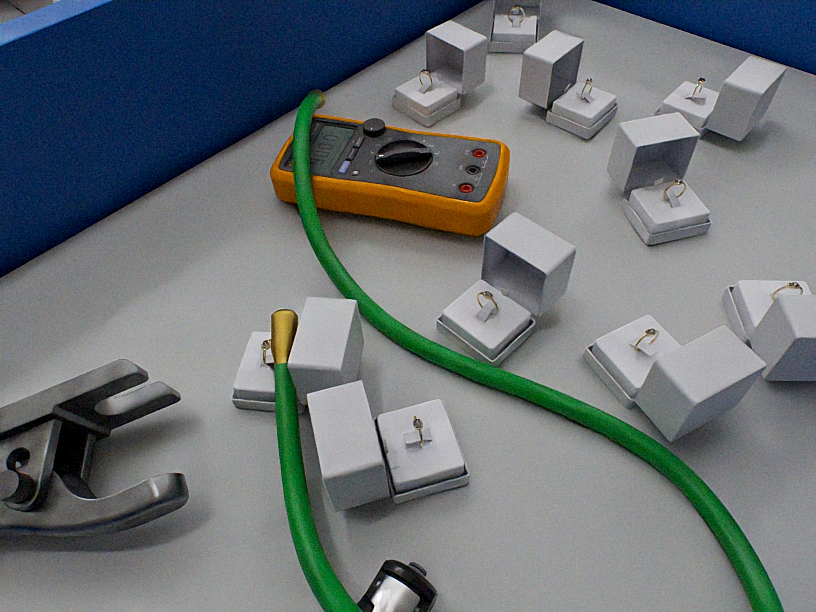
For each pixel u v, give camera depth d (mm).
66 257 452
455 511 319
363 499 305
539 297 389
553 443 340
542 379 366
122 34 422
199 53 471
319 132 477
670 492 319
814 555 297
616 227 444
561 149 504
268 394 351
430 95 530
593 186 473
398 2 595
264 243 451
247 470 339
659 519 311
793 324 317
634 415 348
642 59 585
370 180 434
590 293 406
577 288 410
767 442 334
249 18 486
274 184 451
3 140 402
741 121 468
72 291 430
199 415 362
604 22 633
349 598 257
